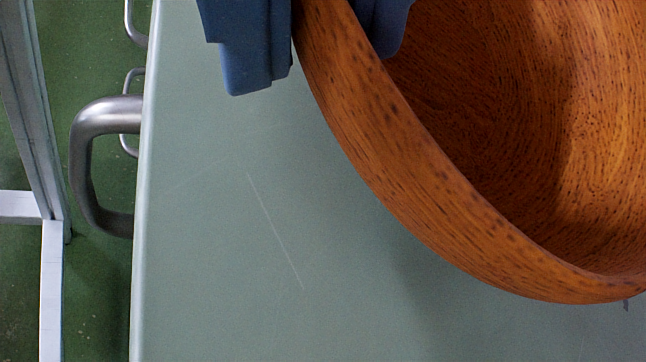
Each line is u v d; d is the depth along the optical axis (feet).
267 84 0.262
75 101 3.148
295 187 0.384
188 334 0.321
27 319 2.668
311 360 0.351
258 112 0.389
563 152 0.432
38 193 2.188
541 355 0.437
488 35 0.482
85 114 0.605
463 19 0.479
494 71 0.475
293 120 0.399
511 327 0.431
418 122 0.215
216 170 0.361
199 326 0.326
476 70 0.465
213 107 0.374
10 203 2.401
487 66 0.474
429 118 0.423
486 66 0.473
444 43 0.457
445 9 0.472
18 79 1.464
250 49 0.233
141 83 3.381
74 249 2.900
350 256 0.386
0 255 2.692
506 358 0.420
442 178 0.218
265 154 0.381
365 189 0.409
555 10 0.474
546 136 0.444
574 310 0.471
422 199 0.236
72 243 2.905
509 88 0.469
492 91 0.467
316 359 0.352
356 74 0.224
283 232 0.369
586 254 0.337
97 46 3.315
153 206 0.335
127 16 1.816
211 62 0.384
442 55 0.452
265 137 0.385
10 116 1.619
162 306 0.319
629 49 0.430
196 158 0.358
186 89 0.369
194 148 0.359
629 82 0.424
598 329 0.479
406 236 0.412
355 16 0.221
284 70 0.260
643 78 0.414
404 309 0.392
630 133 0.406
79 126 0.611
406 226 0.287
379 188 0.270
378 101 0.220
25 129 1.735
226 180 0.362
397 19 0.250
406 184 0.238
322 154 0.401
